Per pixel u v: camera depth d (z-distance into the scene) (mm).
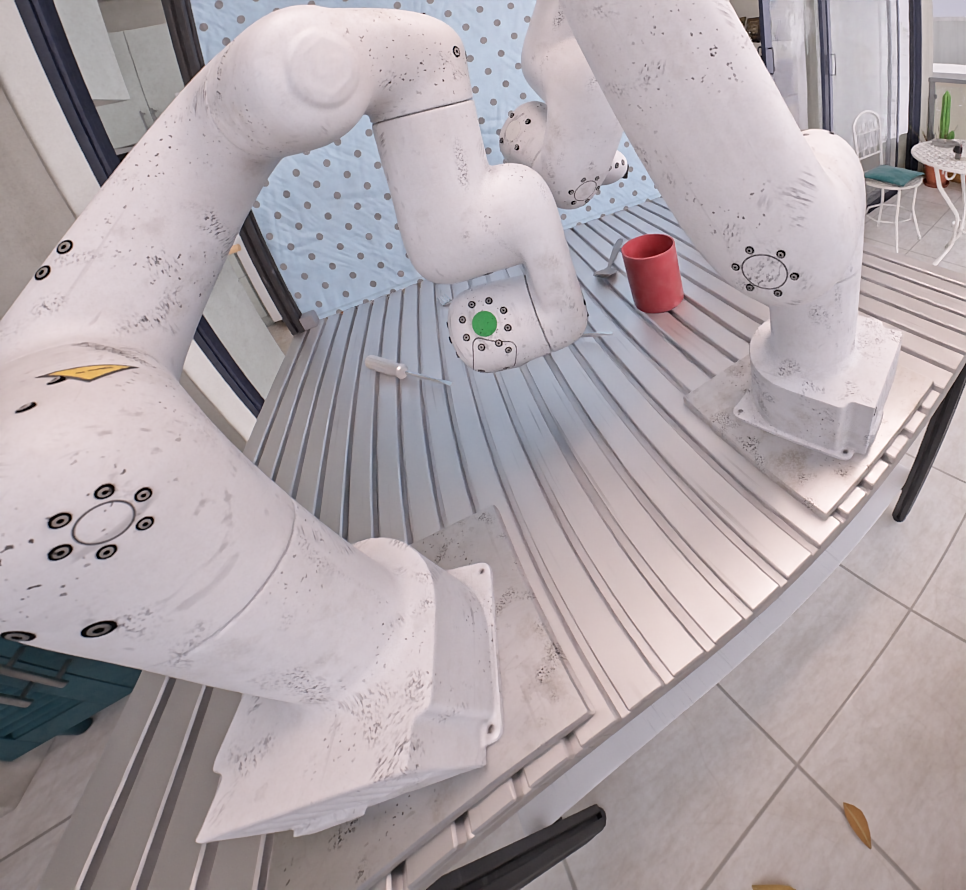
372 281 561
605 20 154
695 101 156
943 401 626
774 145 161
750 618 190
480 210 231
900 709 374
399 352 448
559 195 331
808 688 442
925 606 580
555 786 195
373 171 540
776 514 271
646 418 372
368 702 62
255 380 694
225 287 697
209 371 455
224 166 116
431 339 475
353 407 326
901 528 798
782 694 434
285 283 428
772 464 304
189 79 255
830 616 598
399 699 67
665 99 158
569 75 276
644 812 227
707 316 544
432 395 371
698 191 170
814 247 174
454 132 213
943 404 636
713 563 225
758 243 172
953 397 605
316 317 470
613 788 255
